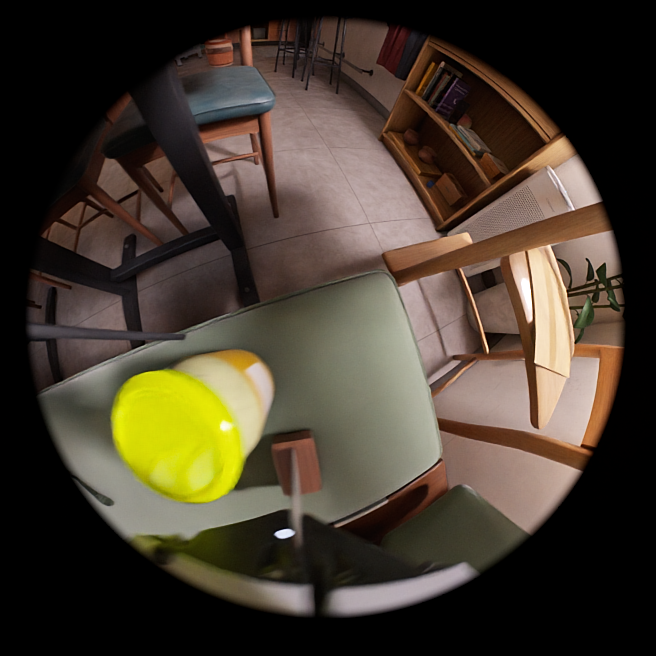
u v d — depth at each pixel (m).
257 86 0.202
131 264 0.377
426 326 0.715
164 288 0.525
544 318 0.156
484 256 0.169
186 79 0.173
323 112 0.822
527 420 0.261
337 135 0.797
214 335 0.150
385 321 0.186
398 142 0.763
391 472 0.166
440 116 0.495
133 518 0.085
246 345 0.154
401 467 0.169
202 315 0.546
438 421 0.356
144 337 0.092
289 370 0.158
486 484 0.195
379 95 0.840
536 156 0.249
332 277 0.657
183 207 0.572
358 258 0.690
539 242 0.105
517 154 0.395
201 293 0.554
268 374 0.128
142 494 0.101
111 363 0.125
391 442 0.170
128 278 0.442
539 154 0.237
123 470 0.101
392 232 0.747
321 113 0.816
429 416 0.186
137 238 0.513
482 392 0.464
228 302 0.571
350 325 0.176
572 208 0.222
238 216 0.590
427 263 0.257
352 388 0.168
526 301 0.152
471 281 0.826
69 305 0.392
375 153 0.828
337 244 0.681
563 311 0.190
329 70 1.019
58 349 0.349
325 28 0.622
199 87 0.175
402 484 0.167
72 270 0.217
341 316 0.176
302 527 0.052
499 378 0.475
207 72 0.190
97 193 0.199
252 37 0.845
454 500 0.128
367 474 0.159
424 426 0.181
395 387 0.179
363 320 0.180
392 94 0.753
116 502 0.083
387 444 0.169
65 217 0.392
